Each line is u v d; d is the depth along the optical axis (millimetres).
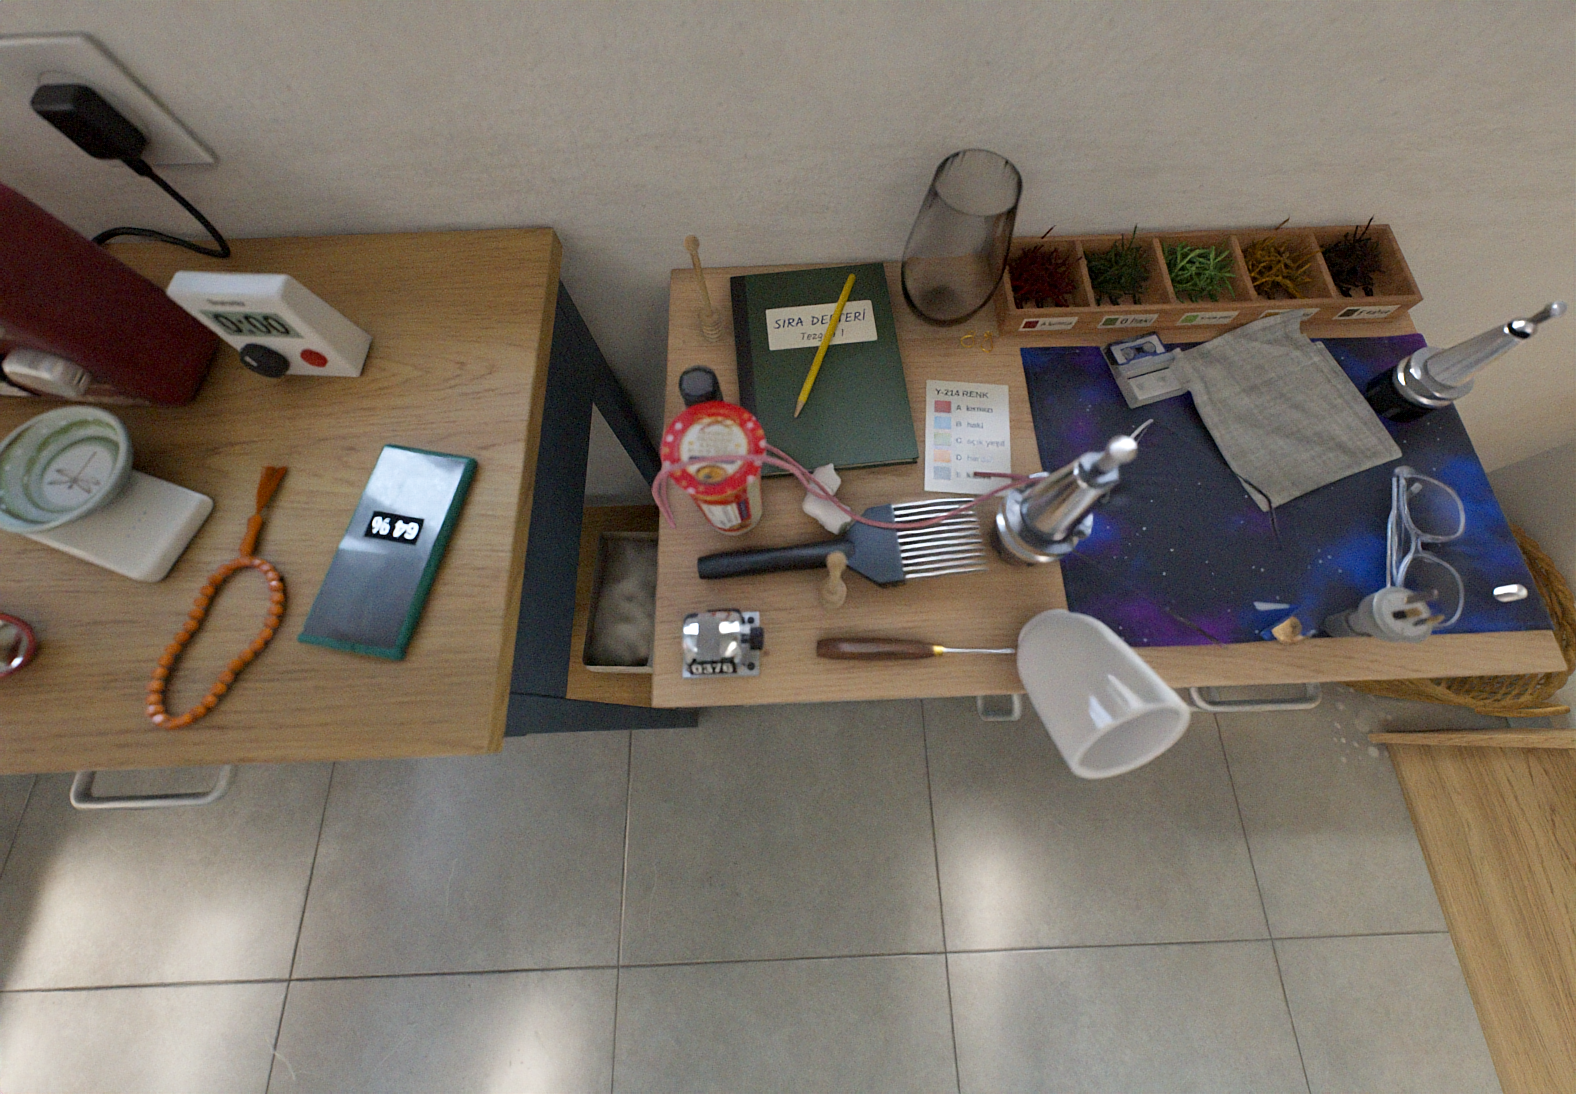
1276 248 527
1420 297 498
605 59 380
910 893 1031
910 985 987
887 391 493
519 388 441
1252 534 461
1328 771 1089
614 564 973
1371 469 479
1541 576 1025
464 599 389
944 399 502
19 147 421
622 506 1034
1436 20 377
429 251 484
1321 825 1060
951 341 523
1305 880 1033
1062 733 350
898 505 439
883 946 1006
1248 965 993
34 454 395
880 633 439
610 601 948
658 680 430
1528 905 892
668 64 385
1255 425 487
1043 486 373
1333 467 473
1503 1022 931
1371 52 394
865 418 484
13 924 1027
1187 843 1053
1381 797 1075
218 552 401
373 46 368
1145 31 377
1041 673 372
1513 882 910
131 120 397
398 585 382
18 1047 970
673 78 393
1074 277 524
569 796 1086
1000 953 1001
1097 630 372
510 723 411
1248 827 1060
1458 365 438
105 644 381
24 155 427
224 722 365
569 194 475
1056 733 357
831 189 480
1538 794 875
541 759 1107
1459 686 1064
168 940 1017
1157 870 1039
